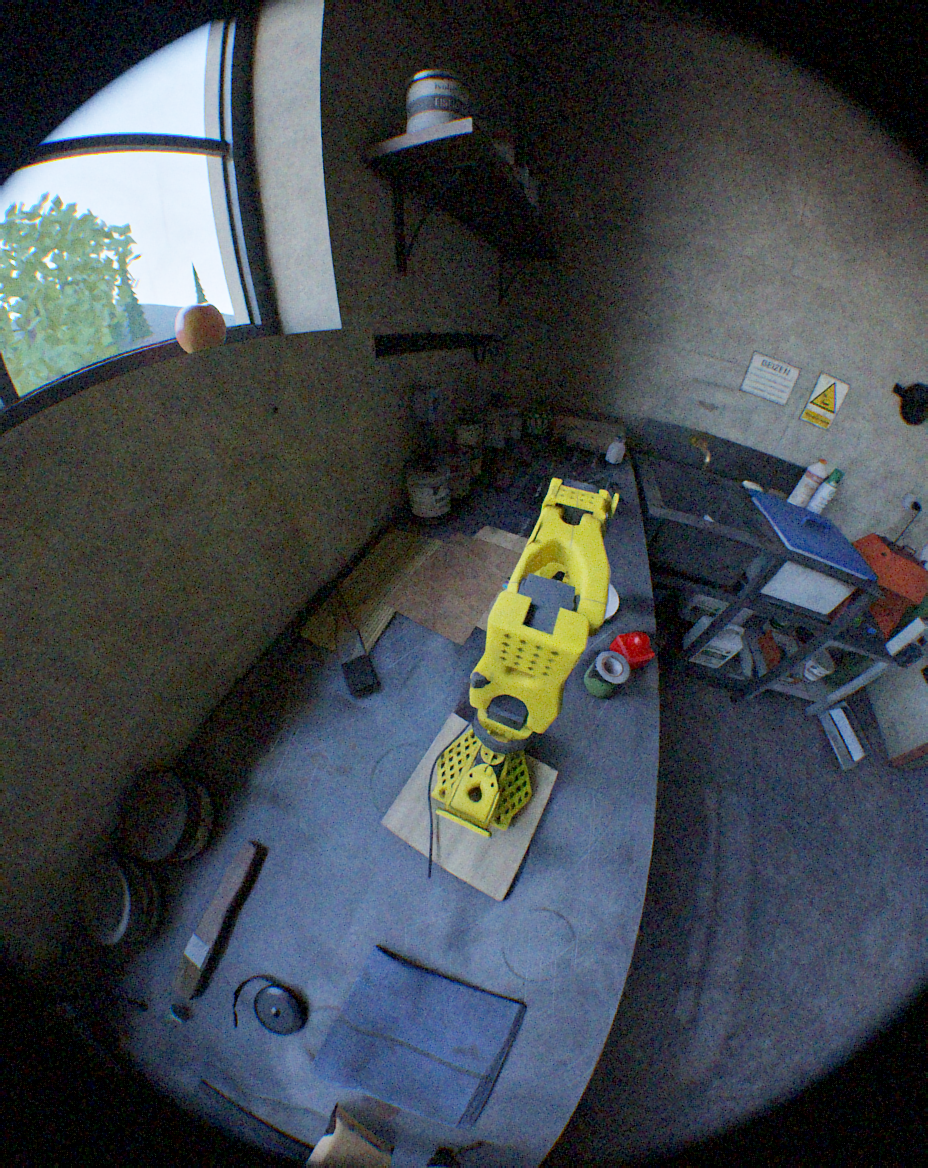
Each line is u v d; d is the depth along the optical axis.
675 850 0.749
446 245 0.476
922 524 0.612
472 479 0.804
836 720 0.967
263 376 0.281
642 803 0.261
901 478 0.600
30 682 0.110
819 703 0.977
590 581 0.162
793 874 0.561
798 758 0.896
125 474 0.179
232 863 0.188
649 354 0.874
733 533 0.698
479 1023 0.113
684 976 0.421
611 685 0.327
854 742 0.856
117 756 0.192
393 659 0.399
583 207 0.601
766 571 0.699
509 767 0.276
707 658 1.104
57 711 0.134
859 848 0.509
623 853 0.226
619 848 0.230
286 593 0.427
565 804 0.268
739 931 0.481
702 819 0.812
